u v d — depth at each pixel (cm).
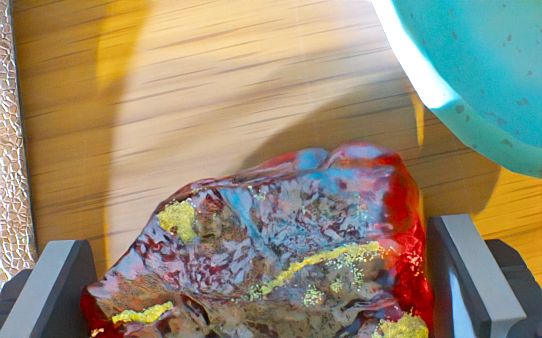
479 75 12.4
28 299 11.2
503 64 12.8
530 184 14.2
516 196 14.3
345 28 13.7
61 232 14.1
